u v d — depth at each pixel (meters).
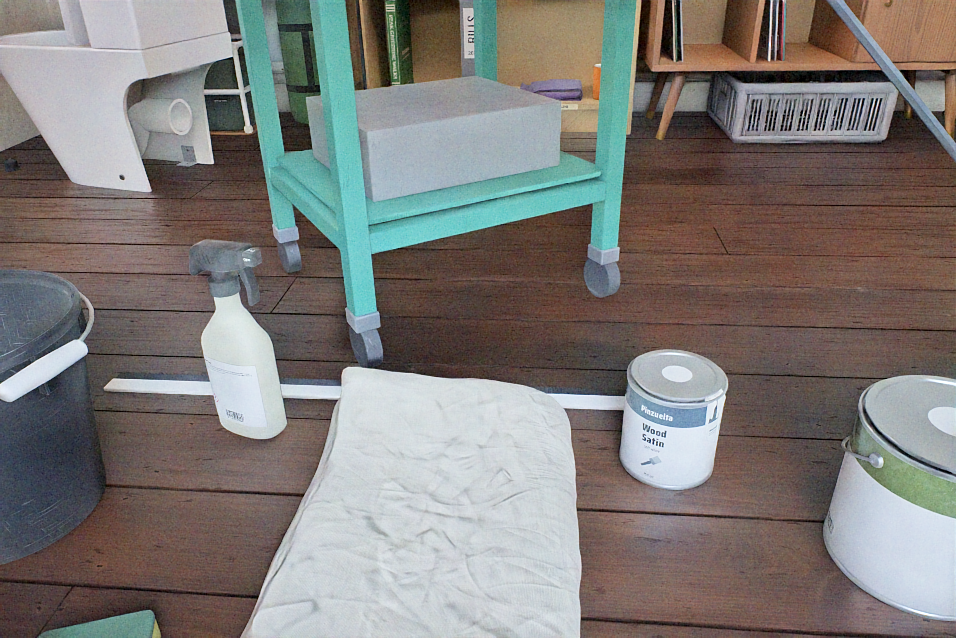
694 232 1.454
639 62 2.313
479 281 1.276
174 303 1.228
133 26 1.522
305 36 2.155
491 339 1.095
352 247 0.932
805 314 1.142
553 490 0.744
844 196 1.620
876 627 0.637
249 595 0.685
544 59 2.313
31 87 1.702
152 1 1.554
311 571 0.661
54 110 1.718
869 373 0.990
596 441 0.874
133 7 1.508
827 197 1.617
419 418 0.822
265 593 0.647
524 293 1.231
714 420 0.764
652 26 1.941
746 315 1.144
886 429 0.622
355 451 0.809
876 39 1.846
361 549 0.688
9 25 2.119
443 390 0.834
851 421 0.898
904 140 2.013
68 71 1.639
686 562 0.706
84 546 0.743
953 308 1.149
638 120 2.289
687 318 1.139
